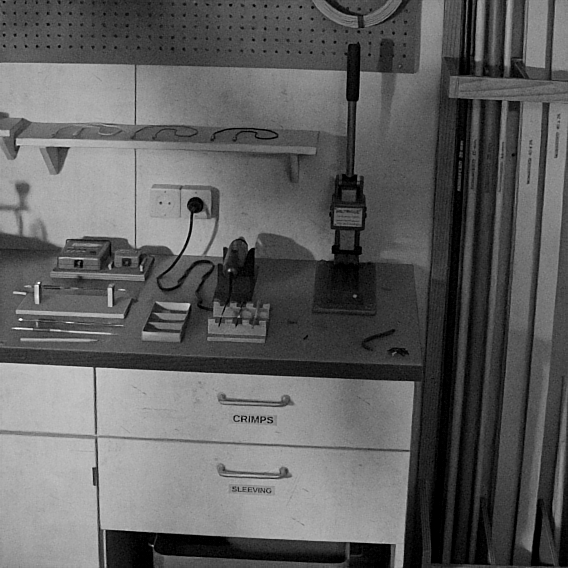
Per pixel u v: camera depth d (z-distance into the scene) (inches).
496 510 130.49
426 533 123.31
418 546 127.70
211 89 124.95
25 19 122.85
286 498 109.92
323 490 109.53
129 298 116.60
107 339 108.43
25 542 112.47
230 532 111.11
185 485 110.04
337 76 124.00
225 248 123.14
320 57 122.61
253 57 122.92
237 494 110.04
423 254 128.62
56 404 108.50
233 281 119.06
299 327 112.08
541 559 130.86
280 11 121.54
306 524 110.53
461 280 129.19
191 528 111.19
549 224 123.07
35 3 122.36
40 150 122.54
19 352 106.35
